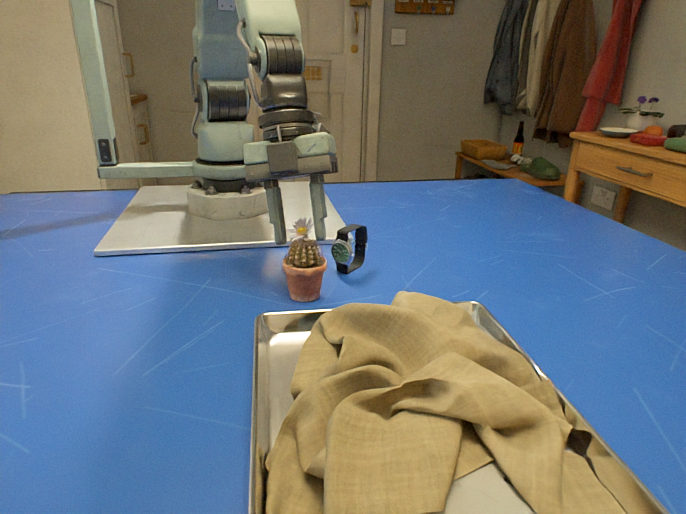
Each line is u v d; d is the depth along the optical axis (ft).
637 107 6.841
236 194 3.061
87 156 5.591
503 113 9.869
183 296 2.160
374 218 3.271
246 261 2.543
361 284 2.307
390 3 9.207
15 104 5.258
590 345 1.841
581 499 1.175
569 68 7.561
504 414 1.024
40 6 4.971
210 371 1.648
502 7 9.623
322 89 9.673
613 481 1.194
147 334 1.860
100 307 2.053
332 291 2.232
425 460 0.949
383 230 3.044
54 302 2.087
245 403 1.499
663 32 6.350
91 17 2.782
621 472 1.181
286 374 1.635
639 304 2.163
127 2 8.406
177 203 3.382
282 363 1.694
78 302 2.091
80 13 2.763
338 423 1.033
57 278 2.311
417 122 10.175
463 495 0.914
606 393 1.575
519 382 1.508
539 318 2.029
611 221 3.299
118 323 1.933
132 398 1.512
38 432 1.369
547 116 8.063
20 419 1.416
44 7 4.981
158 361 1.697
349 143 10.186
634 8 6.488
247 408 1.478
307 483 1.203
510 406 1.040
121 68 6.866
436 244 2.828
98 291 2.192
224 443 1.342
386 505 0.885
